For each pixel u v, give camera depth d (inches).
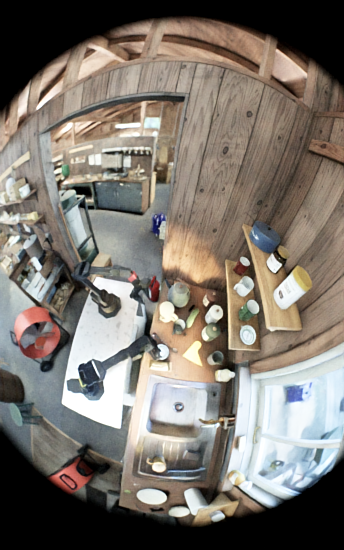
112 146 93.46
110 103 12.69
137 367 50.31
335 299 9.11
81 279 26.52
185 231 34.73
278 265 17.92
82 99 8.88
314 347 10.09
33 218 29.31
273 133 13.95
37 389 25.38
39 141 12.32
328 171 8.91
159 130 150.84
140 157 104.10
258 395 18.67
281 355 15.59
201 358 32.57
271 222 27.12
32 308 32.80
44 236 42.88
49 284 44.09
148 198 136.07
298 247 17.73
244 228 26.82
